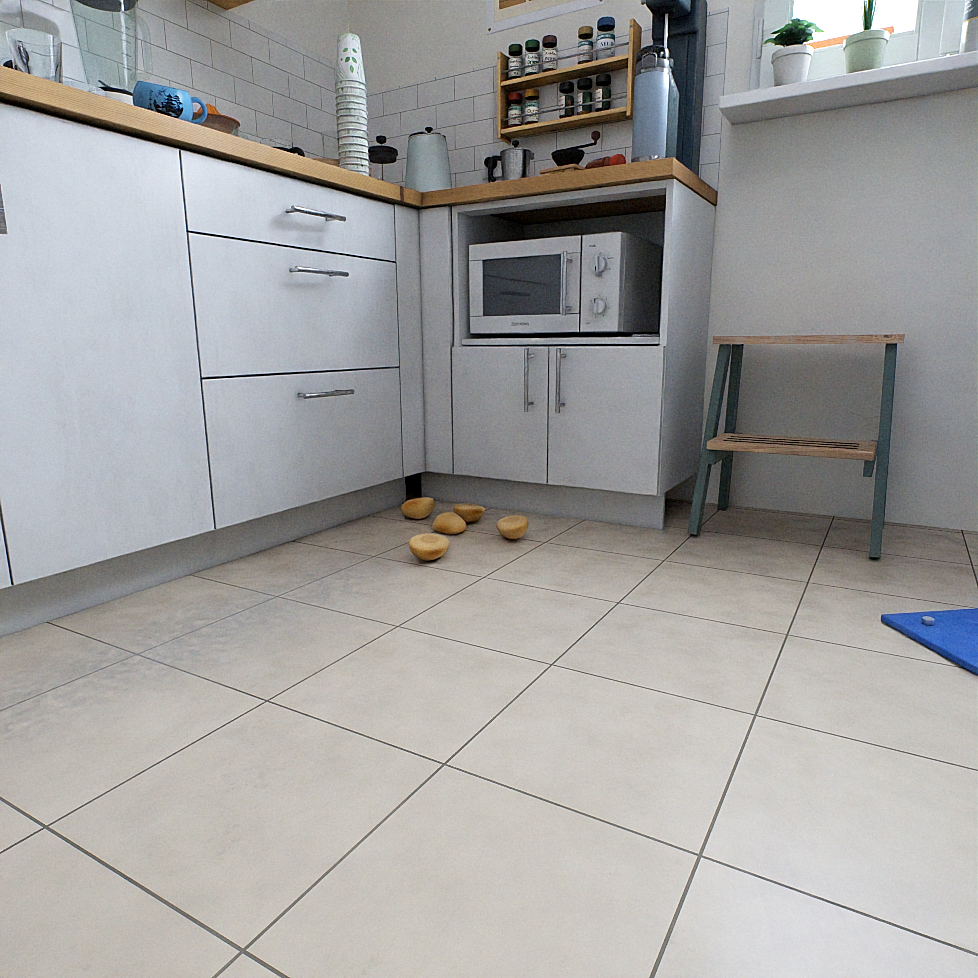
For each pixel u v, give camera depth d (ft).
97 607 4.362
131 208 4.096
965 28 4.995
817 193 6.033
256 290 4.941
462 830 2.346
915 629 3.820
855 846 2.257
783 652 3.657
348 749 2.818
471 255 6.423
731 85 6.213
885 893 2.065
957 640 3.677
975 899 2.040
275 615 4.210
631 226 6.832
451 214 6.779
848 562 5.115
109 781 2.625
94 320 3.977
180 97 4.453
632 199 6.128
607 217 6.936
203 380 4.641
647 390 5.665
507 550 5.478
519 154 6.818
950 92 5.448
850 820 2.379
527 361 6.018
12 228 3.569
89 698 3.241
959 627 3.842
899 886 2.091
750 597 4.439
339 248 5.610
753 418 6.649
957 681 3.333
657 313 6.719
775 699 3.181
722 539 5.730
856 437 6.234
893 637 3.829
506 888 2.096
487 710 3.107
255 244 4.892
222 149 4.502
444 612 4.235
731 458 6.604
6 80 3.415
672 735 2.898
